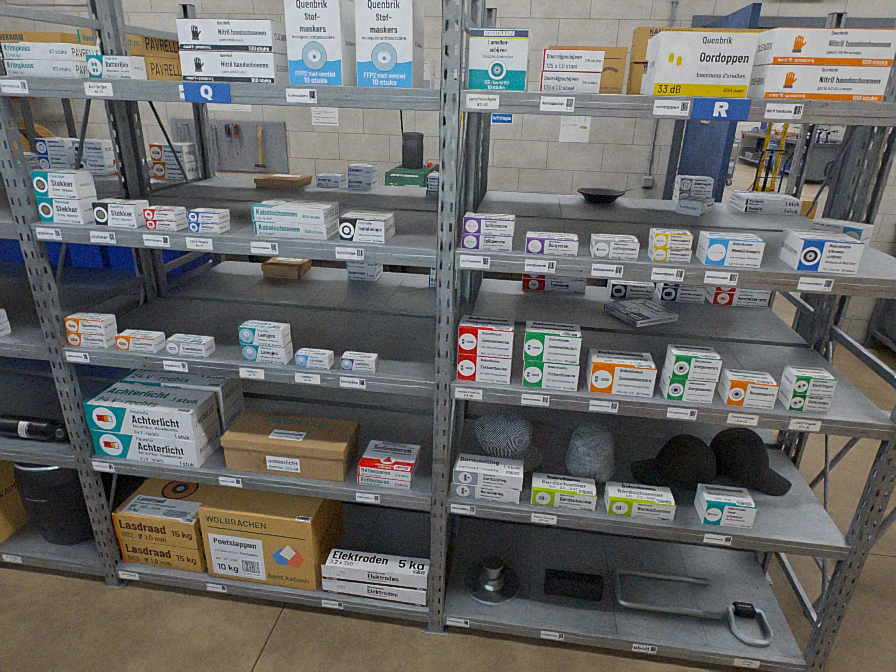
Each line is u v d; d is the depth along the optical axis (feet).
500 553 7.328
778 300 17.927
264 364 5.626
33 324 6.384
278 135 14.926
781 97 4.195
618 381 5.210
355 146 14.803
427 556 7.245
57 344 5.815
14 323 6.394
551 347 5.172
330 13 4.425
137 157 6.790
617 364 5.194
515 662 6.256
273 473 6.181
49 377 8.197
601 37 13.118
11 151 5.117
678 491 6.103
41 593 6.920
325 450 5.953
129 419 6.142
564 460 6.563
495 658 6.294
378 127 14.548
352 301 7.368
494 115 14.051
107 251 8.378
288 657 6.235
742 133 56.479
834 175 13.868
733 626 6.326
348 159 14.952
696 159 12.159
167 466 6.251
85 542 7.301
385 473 5.955
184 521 6.655
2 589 6.958
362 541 7.454
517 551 7.368
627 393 5.241
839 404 5.208
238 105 14.836
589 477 6.194
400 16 4.337
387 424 7.163
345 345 6.099
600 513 5.746
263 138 15.010
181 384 6.590
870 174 5.585
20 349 5.921
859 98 4.119
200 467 6.255
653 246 4.710
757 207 6.907
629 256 4.760
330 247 5.032
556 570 6.751
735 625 6.340
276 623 6.626
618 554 7.370
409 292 7.761
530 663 6.250
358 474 6.014
